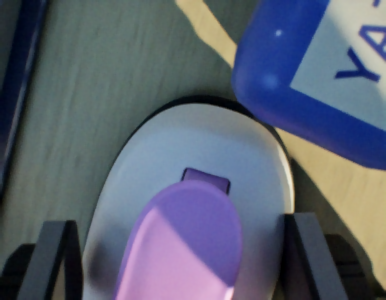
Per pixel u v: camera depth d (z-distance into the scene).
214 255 0.118
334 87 0.082
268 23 0.084
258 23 0.085
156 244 0.118
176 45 0.165
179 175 0.131
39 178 0.176
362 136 0.085
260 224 0.134
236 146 0.134
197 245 0.118
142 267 0.118
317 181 0.169
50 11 0.167
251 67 0.085
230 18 0.162
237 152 0.133
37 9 0.163
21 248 0.133
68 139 0.173
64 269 0.124
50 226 0.133
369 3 0.080
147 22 0.165
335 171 0.167
